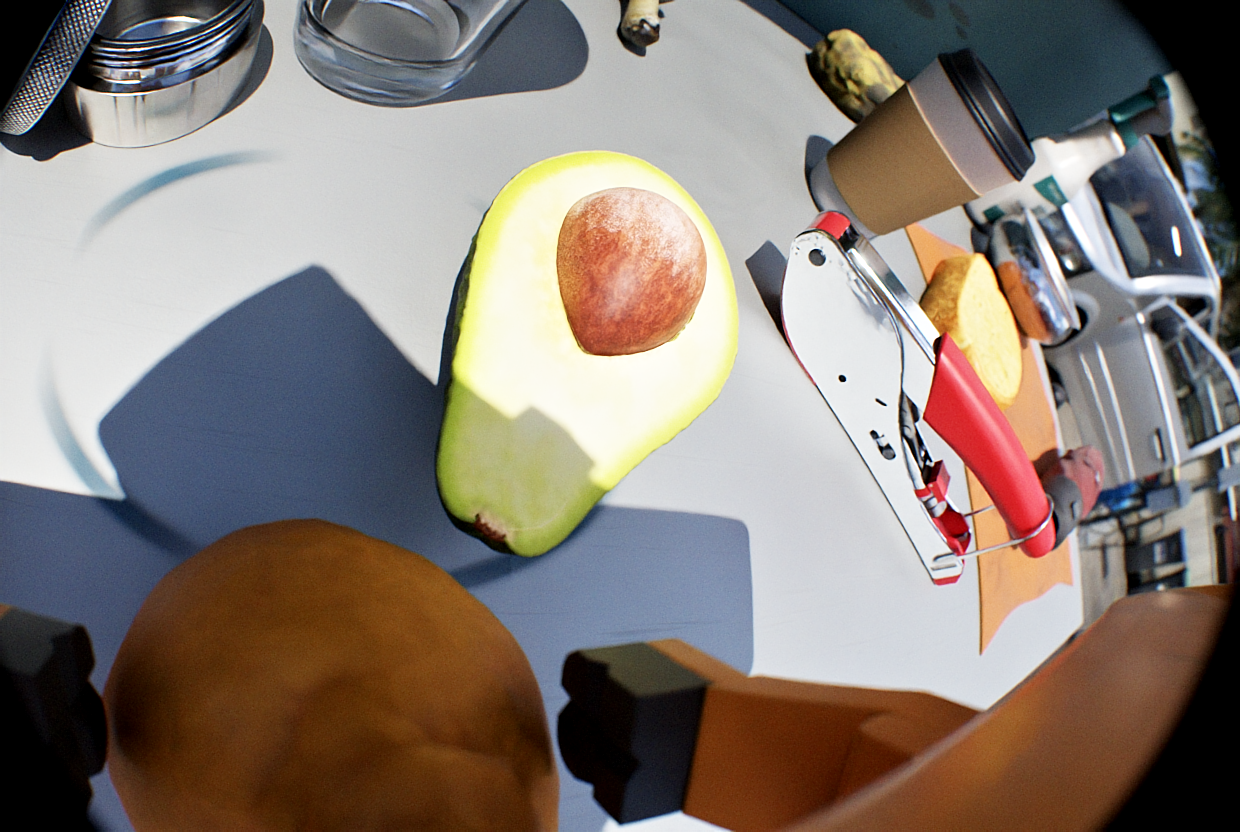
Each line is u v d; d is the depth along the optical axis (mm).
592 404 113
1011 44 349
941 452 261
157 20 106
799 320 199
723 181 221
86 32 66
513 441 102
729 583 161
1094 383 2686
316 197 128
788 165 258
